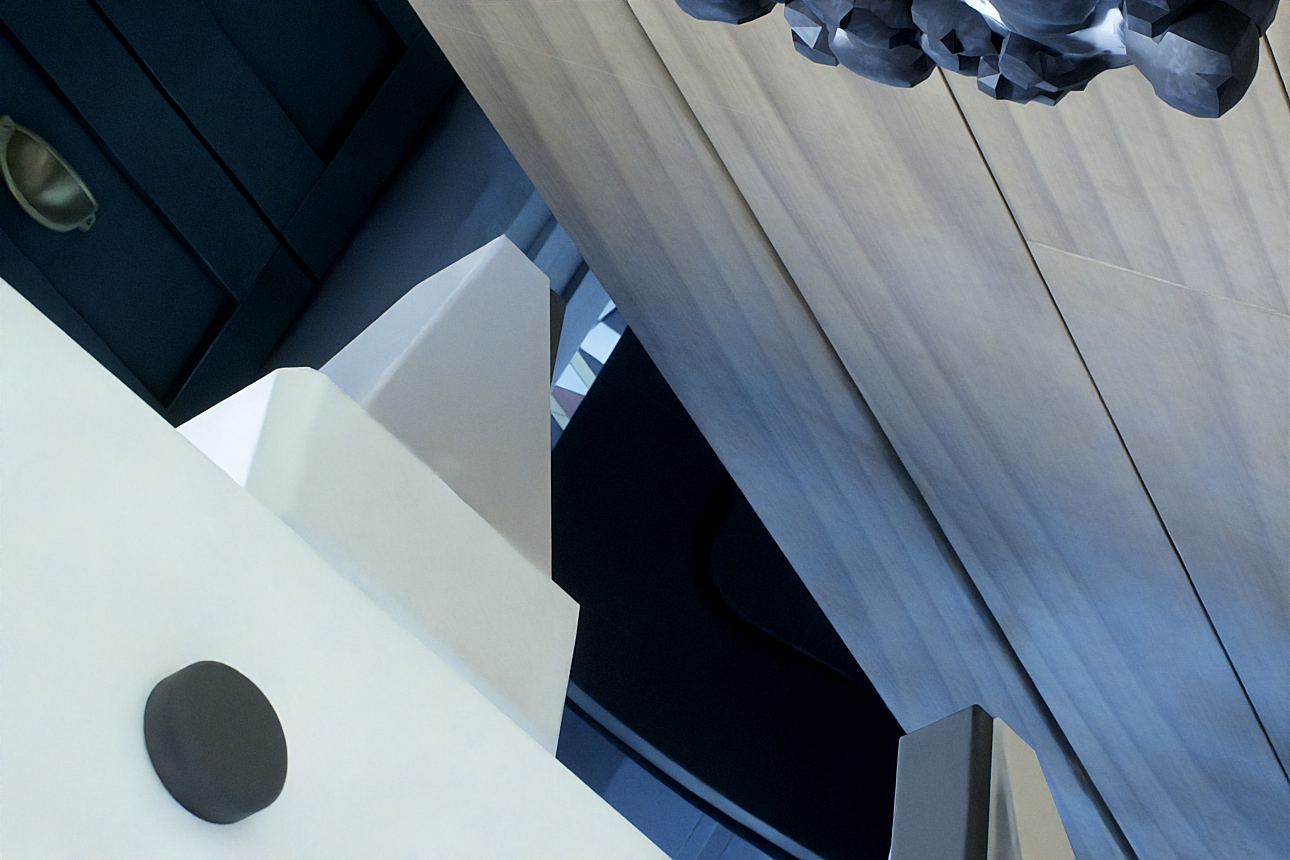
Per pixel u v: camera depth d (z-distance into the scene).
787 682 1.133
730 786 1.113
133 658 0.121
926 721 0.536
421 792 0.132
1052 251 0.360
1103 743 0.497
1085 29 0.251
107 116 2.186
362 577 0.145
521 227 2.407
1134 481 0.403
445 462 0.160
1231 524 0.399
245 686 0.123
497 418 0.167
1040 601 0.458
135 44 2.187
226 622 0.126
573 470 1.170
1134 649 0.455
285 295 2.378
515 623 0.153
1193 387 0.371
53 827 0.114
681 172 0.396
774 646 1.147
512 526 0.162
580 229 0.430
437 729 0.134
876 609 0.500
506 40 0.390
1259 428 0.371
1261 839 0.496
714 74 0.367
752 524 1.165
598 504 1.163
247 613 0.128
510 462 0.166
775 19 0.348
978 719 0.202
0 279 0.124
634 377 1.190
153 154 2.231
